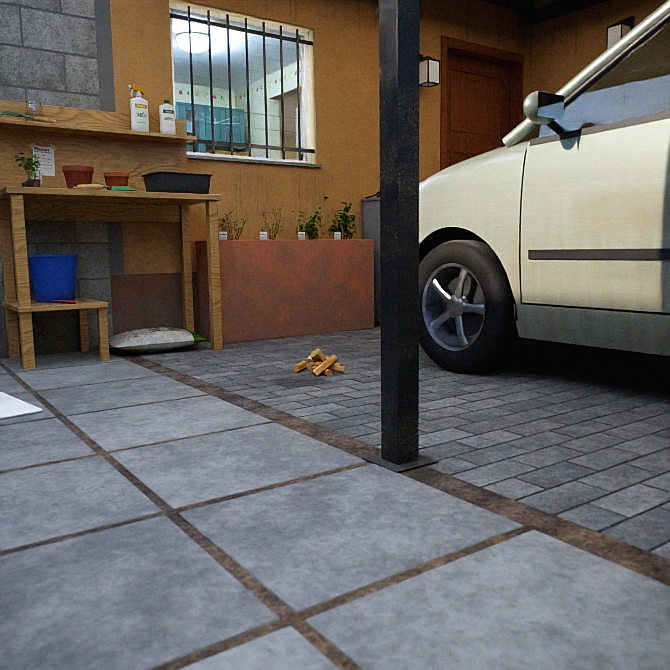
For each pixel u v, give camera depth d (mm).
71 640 922
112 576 1102
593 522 1298
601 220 2196
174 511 1382
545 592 1033
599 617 961
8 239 3338
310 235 4414
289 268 4082
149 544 1221
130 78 3681
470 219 2678
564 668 846
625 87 4785
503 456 1715
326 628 943
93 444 1873
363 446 1818
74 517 1351
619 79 4817
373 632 932
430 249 3054
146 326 3867
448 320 2965
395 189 1559
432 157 5030
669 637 910
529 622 951
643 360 3116
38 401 2414
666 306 2054
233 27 4023
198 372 2964
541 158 2391
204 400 2394
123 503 1423
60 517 1352
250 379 2788
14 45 3336
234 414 2183
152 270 3858
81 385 2710
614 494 1442
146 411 2241
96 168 3600
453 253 2787
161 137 3645
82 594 1045
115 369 3051
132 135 3570
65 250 3568
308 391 2537
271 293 4025
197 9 3934
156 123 3766
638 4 4654
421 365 3066
